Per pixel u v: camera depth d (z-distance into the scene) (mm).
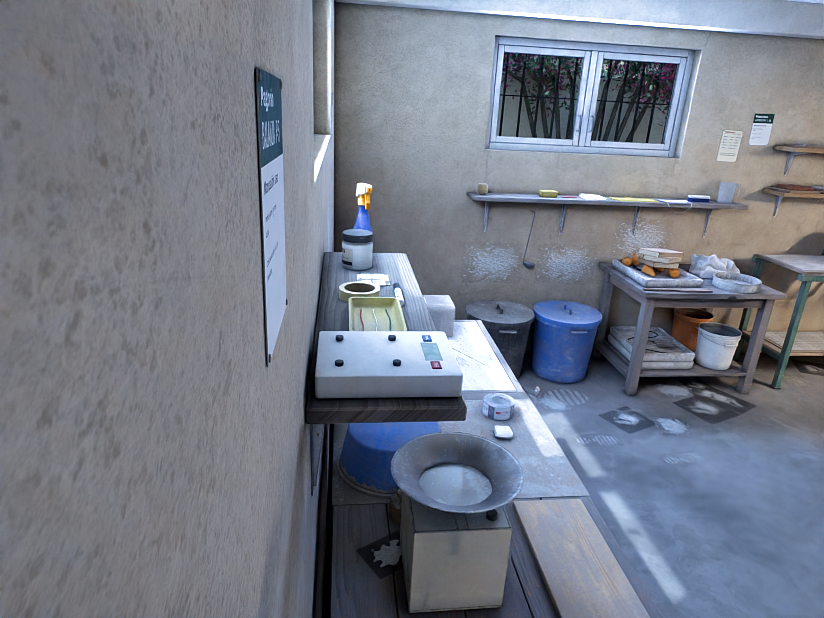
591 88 3852
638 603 1235
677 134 4032
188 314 213
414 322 1267
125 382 151
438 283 4120
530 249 4114
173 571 196
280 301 515
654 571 2386
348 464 1598
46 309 111
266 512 443
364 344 1032
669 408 3712
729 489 2938
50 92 112
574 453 3171
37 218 107
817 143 4095
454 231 4000
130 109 154
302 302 832
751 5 3569
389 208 3890
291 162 637
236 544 316
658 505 2789
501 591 1205
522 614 1215
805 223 4304
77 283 124
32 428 106
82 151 125
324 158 1785
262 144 392
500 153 3850
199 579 233
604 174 3987
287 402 611
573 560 1343
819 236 4356
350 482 1582
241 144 322
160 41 178
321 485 1728
